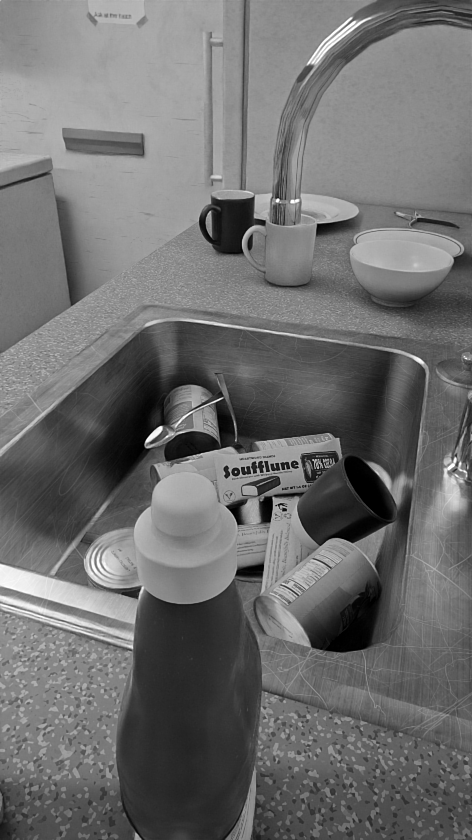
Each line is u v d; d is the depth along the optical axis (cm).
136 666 18.4
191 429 76.4
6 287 214.3
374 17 38.1
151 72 207.6
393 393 77.3
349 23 38.9
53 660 37.1
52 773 31.5
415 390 73.8
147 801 18.7
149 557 16.3
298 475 70.3
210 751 18.2
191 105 209.3
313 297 90.2
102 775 31.4
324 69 40.5
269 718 34.2
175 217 232.6
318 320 82.9
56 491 64.6
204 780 18.3
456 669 36.9
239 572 65.8
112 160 228.3
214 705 18.1
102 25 204.5
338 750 32.8
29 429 58.8
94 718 34.0
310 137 138.9
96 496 73.0
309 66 40.8
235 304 87.2
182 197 227.6
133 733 18.6
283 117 43.0
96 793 30.7
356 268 85.3
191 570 16.1
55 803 30.2
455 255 103.5
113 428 75.1
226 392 82.6
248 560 65.6
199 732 18.0
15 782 31.0
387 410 78.8
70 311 83.8
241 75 136.8
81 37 208.6
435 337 78.9
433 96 127.3
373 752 32.7
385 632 45.9
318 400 81.4
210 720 18.1
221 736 18.4
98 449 72.1
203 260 104.1
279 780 31.4
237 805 20.2
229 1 129.6
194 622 17.4
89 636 38.5
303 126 43.0
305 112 42.3
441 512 49.2
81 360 70.6
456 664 37.2
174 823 19.0
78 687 35.6
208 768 18.3
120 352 74.4
